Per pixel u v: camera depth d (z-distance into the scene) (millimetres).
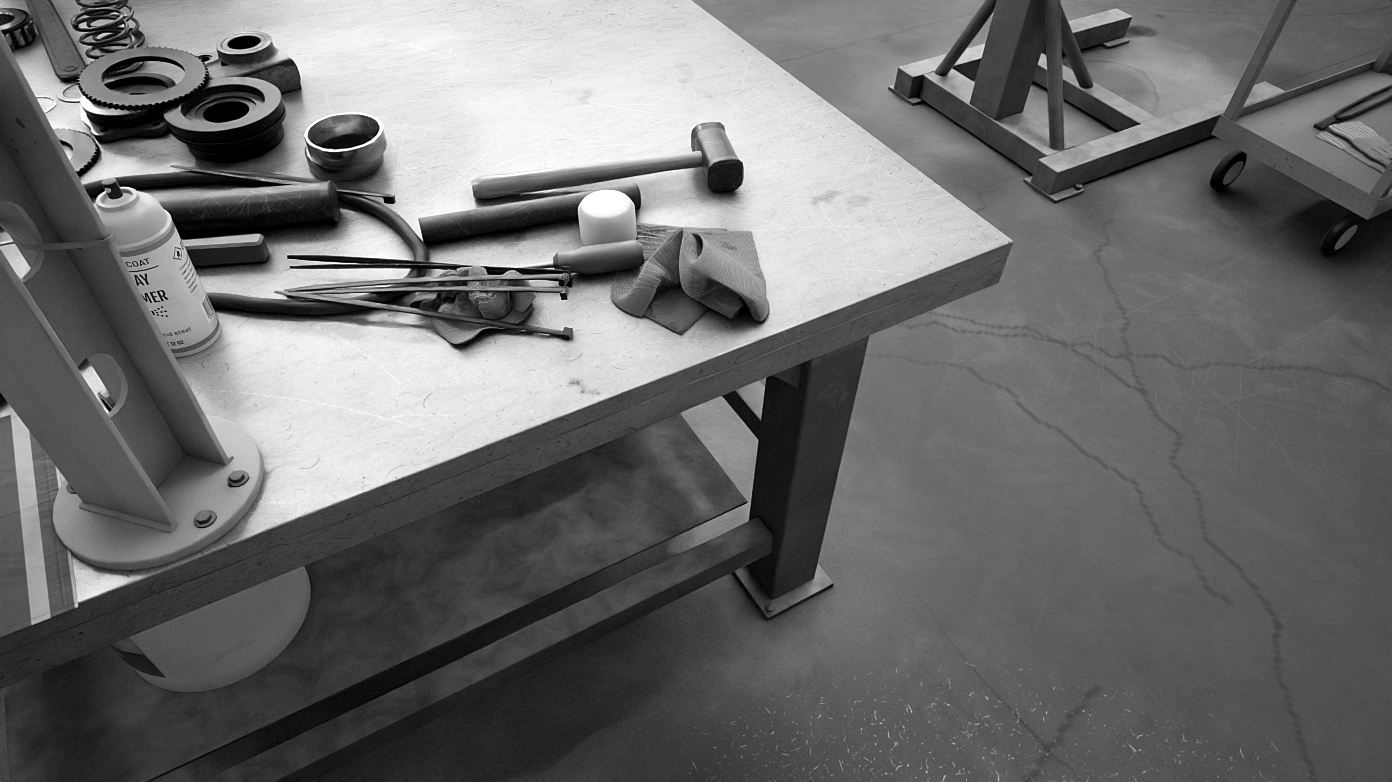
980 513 1832
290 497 789
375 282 963
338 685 1319
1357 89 2766
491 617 1405
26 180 598
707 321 971
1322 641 1657
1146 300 2330
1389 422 2056
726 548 1518
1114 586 1723
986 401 2054
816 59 3207
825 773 1455
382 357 914
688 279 948
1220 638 1653
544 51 1394
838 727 1509
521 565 1472
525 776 1434
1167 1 3686
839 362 1253
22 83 539
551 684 1543
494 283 979
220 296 946
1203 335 2242
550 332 943
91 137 1168
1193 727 1533
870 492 1859
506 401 878
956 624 1653
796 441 1342
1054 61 2554
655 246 1058
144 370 722
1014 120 2771
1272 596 1720
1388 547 1811
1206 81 3203
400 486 814
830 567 1728
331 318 952
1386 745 1523
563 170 1113
